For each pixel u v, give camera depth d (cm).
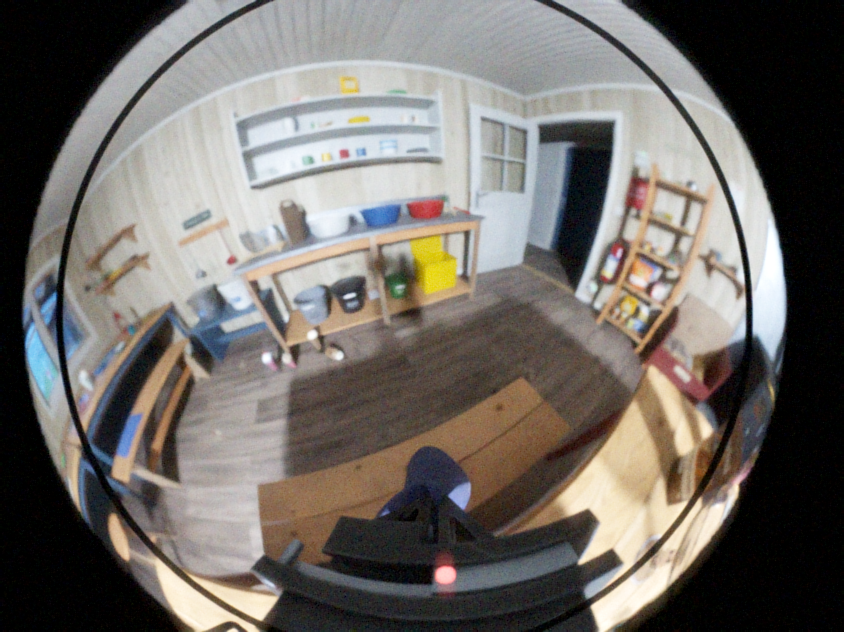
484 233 204.7
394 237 128.7
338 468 47.3
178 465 59.2
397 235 128.6
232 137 80.7
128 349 59.0
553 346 127.5
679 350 61.7
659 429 16.6
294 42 39.0
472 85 109.4
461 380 117.3
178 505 37.5
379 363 135.9
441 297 177.4
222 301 148.0
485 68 85.0
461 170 163.9
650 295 85.3
